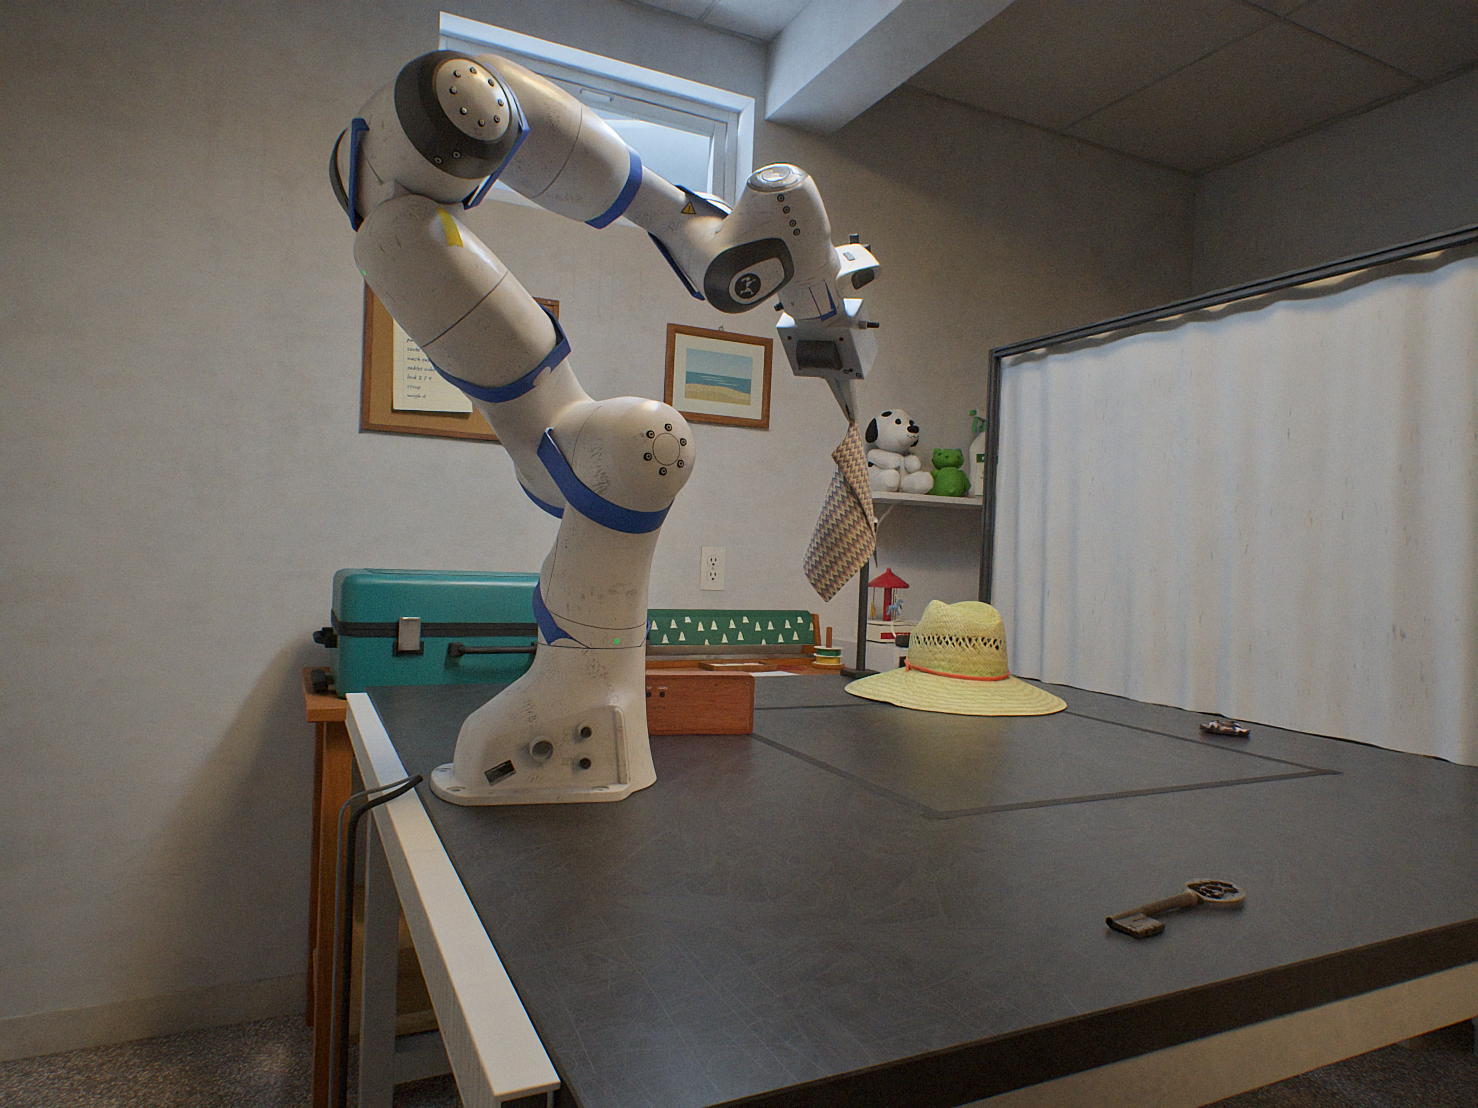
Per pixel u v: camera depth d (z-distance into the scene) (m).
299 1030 2.001
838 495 1.356
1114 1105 0.534
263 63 2.004
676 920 0.617
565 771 0.909
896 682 1.611
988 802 0.949
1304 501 1.456
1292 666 1.461
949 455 2.646
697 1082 0.430
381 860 1.494
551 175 0.940
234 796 2.017
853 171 2.659
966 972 0.556
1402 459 1.326
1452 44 2.397
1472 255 1.255
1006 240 2.909
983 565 2.068
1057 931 0.623
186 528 1.964
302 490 2.059
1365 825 0.918
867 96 2.377
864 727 1.337
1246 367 1.552
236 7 1.979
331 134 2.065
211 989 1.997
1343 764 1.209
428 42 2.149
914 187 2.752
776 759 1.108
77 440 1.877
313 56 2.046
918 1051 0.465
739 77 2.495
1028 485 2.002
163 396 1.940
